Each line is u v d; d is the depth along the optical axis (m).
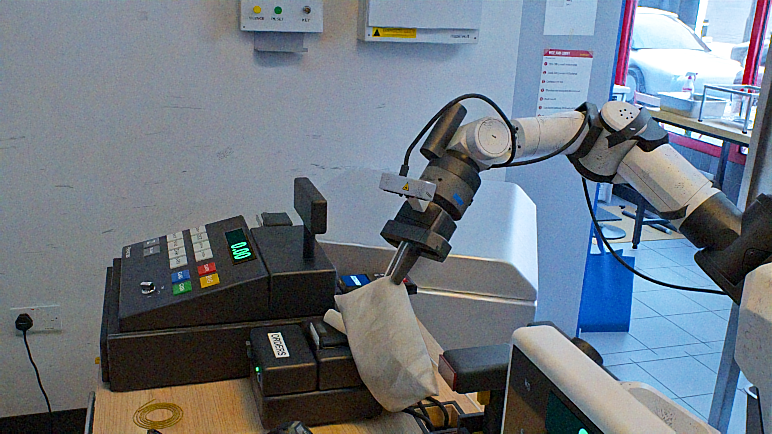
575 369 0.481
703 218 1.161
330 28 2.438
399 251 1.112
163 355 1.203
